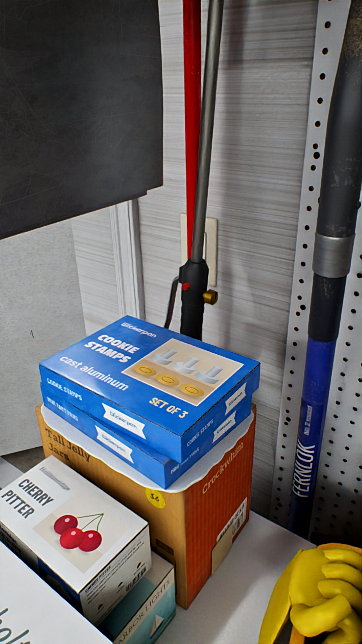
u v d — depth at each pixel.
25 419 1.832
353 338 0.628
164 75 0.671
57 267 1.608
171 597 0.491
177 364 0.485
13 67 0.363
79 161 0.450
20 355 1.705
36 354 1.725
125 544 0.421
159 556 0.484
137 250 0.831
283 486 0.820
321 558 0.445
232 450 0.504
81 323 1.732
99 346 0.521
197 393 0.440
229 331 0.788
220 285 0.761
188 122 0.601
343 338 0.637
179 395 0.438
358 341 0.626
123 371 0.476
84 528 0.437
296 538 0.597
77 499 0.468
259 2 0.556
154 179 0.552
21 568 0.401
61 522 0.443
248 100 0.612
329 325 0.546
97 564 0.404
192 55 0.564
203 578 0.533
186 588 0.499
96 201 0.486
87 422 0.474
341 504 0.756
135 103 0.486
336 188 0.466
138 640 0.453
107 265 0.902
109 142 0.473
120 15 0.431
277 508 0.858
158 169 0.552
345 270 0.511
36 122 0.398
